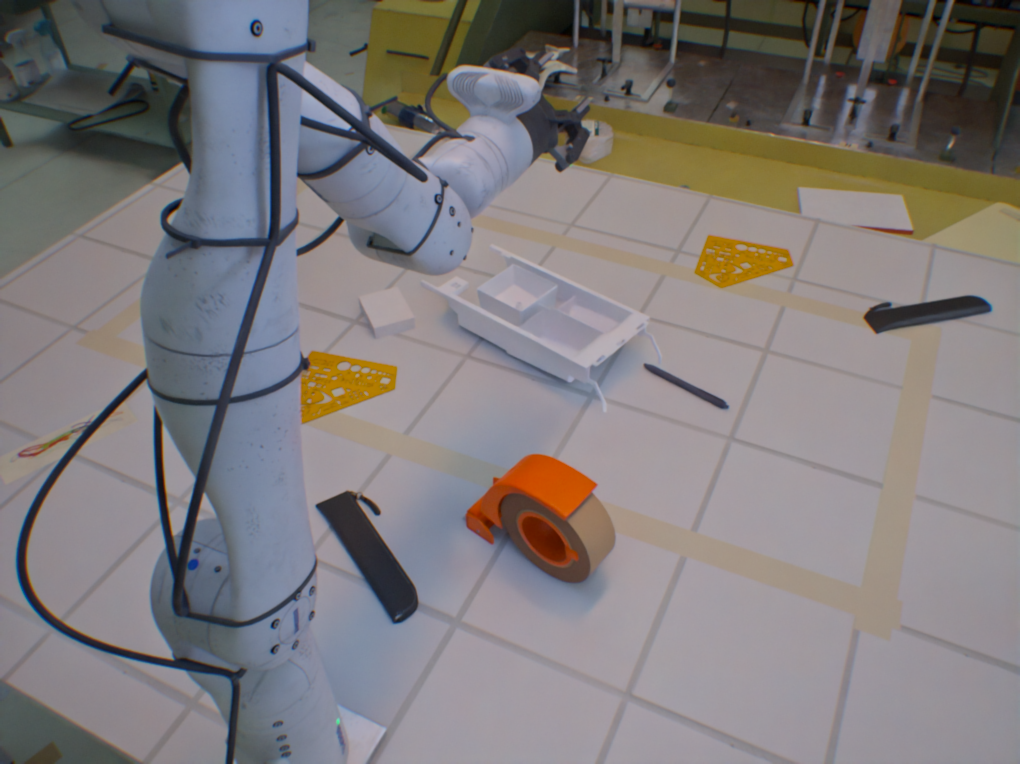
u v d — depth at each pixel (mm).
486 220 1562
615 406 1192
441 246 680
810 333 1306
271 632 586
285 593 585
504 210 1588
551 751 831
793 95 2127
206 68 397
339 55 4546
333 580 983
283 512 559
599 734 843
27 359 1288
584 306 1304
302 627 619
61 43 3911
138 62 460
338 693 880
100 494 1085
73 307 1384
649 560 998
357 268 1454
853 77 2555
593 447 1134
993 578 971
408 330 1326
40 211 3387
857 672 888
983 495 1062
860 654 903
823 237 1505
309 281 1428
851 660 898
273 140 428
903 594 957
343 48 4620
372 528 1024
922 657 899
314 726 721
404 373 1251
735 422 1165
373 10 2852
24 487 1096
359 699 874
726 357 1267
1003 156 1879
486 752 831
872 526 1029
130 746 840
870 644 911
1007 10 2022
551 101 2148
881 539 1014
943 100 2097
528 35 2456
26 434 1168
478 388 1224
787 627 929
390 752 833
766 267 1438
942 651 903
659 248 1486
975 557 993
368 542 1007
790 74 2225
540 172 1694
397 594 951
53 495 1085
